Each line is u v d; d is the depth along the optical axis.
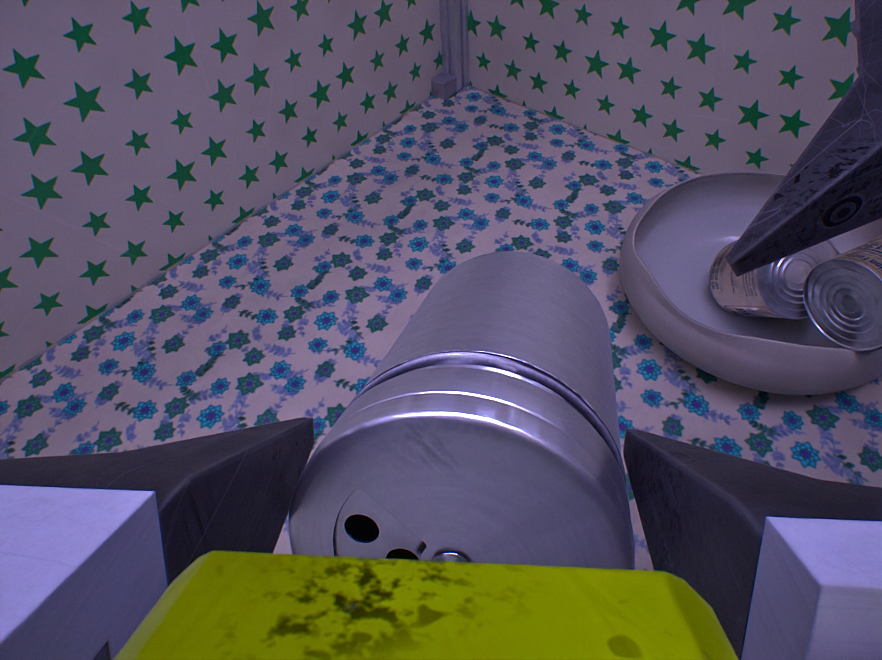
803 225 0.132
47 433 0.577
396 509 0.107
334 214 0.769
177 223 0.697
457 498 0.103
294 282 0.695
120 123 0.593
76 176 0.584
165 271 0.713
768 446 0.545
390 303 0.669
